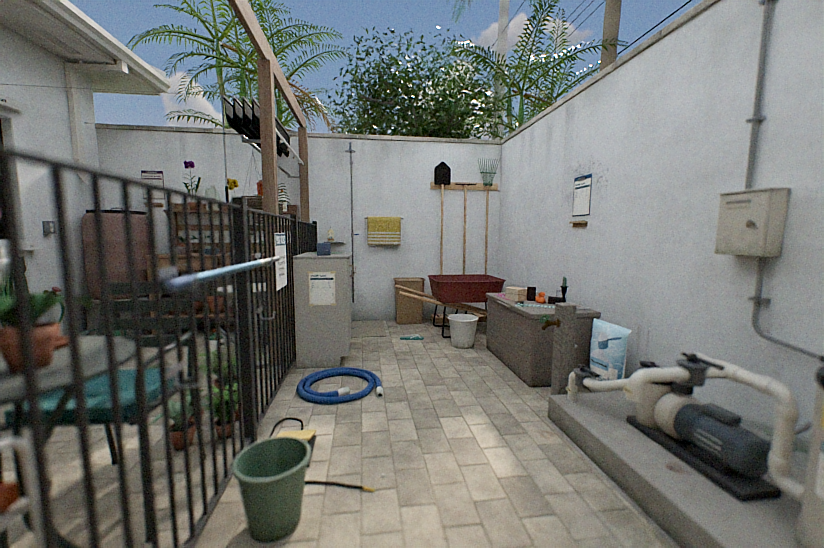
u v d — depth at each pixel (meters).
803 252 1.434
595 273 2.720
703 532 1.151
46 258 3.276
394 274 4.520
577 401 2.032
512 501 1.451
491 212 4.597
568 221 3.069
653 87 2.161
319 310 2.858
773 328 1.542
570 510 1.404
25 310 0.604
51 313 3.322
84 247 3.538
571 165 3.016
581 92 2.868
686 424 1.475
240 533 1.289
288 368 2.704
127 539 0.862
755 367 1.614
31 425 0.621
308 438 1.659
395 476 1.602
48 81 3.317
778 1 1.510
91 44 3.243
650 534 1.292
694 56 1.893
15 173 3.006
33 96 3.164
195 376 1.225
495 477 1.597
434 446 1.829
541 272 3.544
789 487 1.167
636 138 2.299
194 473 1.614
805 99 1.422
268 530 1.234
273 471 1.419
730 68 1.709
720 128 1.760
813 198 1.400
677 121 1.999
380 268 4.487
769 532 1.133
